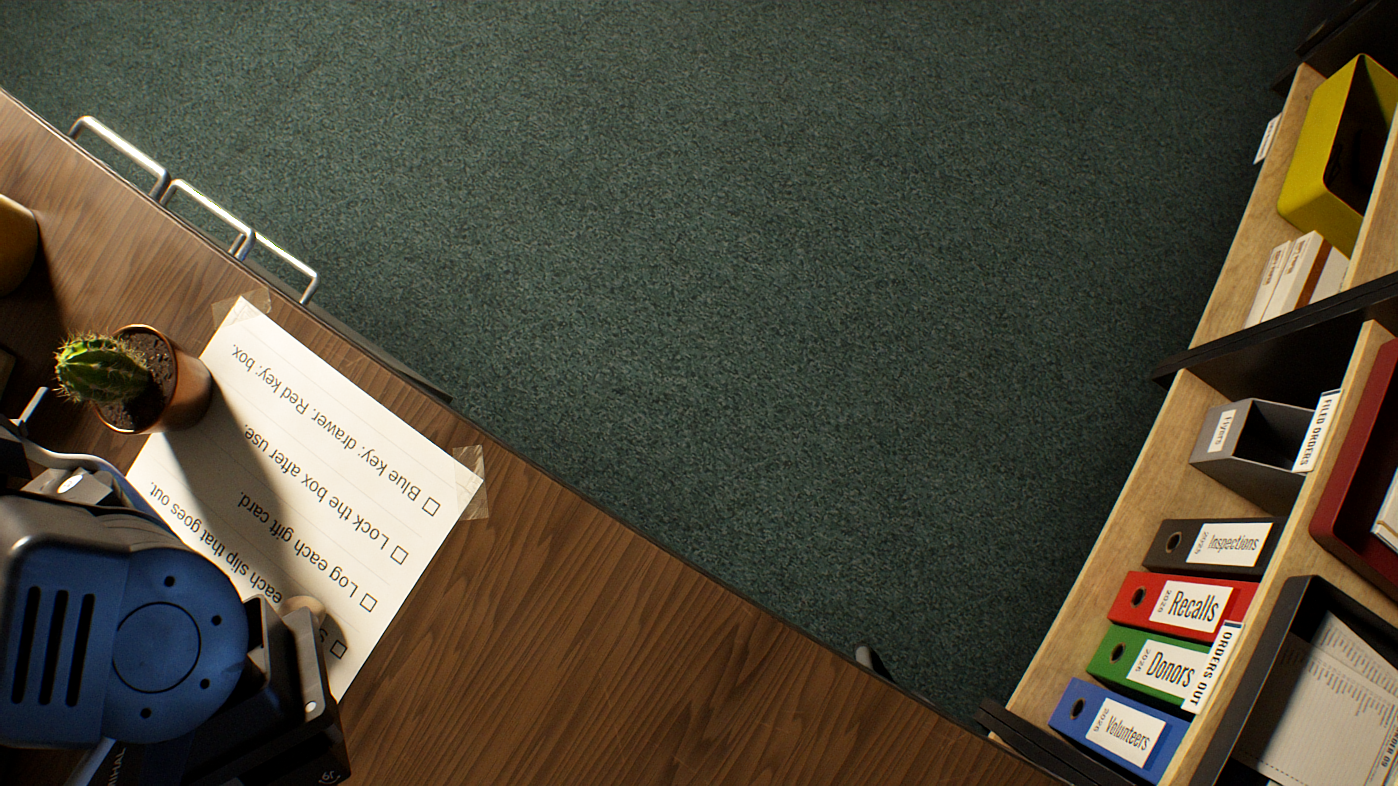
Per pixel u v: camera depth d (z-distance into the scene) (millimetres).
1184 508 1160
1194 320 1314
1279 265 1170
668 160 1339
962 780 493
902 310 1308
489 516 514
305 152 1336
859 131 1351
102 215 541
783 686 502
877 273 1316
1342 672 735
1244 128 1370
